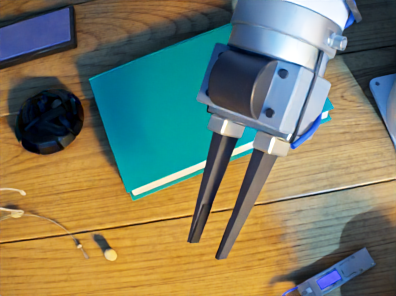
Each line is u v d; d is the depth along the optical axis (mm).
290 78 298
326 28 299
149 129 482
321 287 406
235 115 339
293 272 422
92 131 521
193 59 515
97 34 586
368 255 410
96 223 471
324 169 463
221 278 429
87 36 587
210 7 580
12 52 576
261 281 423
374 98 491
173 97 496
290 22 293
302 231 438
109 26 589
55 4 624
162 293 430
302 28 294
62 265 455
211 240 447
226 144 349
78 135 521
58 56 579
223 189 469
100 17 599
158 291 431
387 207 436
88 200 483
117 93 508
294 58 300
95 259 454
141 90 506
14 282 453
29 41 580
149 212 469
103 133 518
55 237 470
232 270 431
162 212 467
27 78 570
